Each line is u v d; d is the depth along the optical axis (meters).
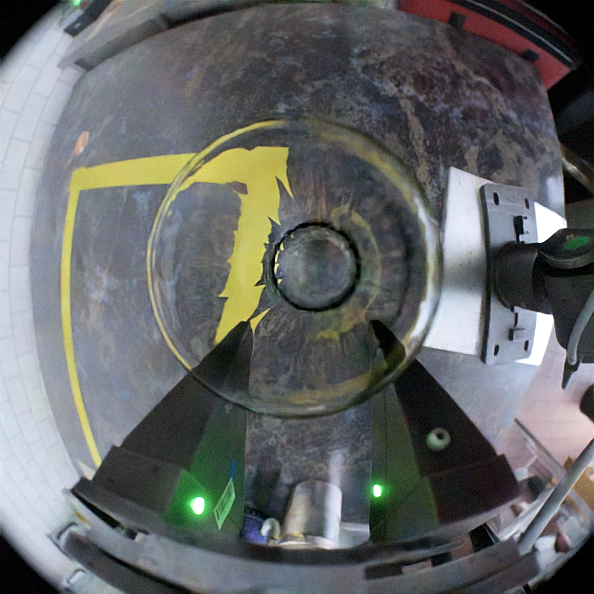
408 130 0.204
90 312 0.315
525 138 0.171
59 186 0.308
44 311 0.357
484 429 0.227
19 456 0.356
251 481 0.297
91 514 0.508
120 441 0.351
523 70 0.141
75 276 0.315
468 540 0.659
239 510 0.074
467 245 0.198
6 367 0.381
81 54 0.243
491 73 0.161
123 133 0.265
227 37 0.217
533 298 0.134
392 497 0.056
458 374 0.228
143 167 0.264
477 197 0.188
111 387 0.328
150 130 0.256
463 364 0.225
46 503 0.401
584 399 0.797
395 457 0.061
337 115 0.216
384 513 0.058
